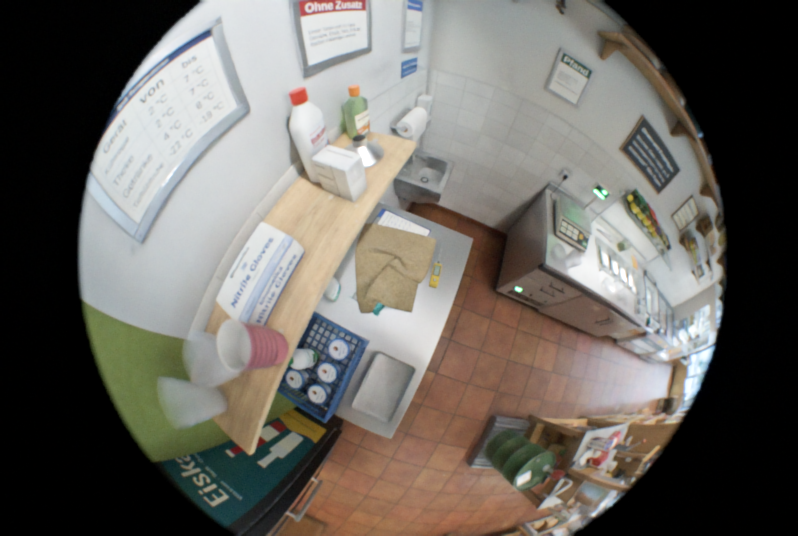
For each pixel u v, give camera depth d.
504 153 1.299
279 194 0.478
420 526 0.685
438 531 0.606
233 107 0.215
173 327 0.220
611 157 0.742
